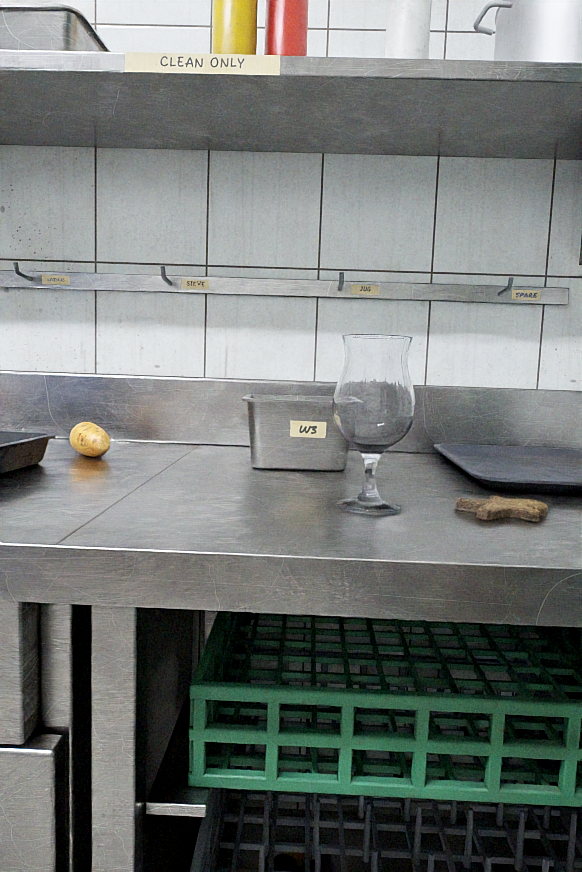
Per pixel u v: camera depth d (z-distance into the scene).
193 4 1.029
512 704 0.542
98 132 0.985
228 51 0.818
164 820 0.931
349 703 0.547
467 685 0.752
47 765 0.505
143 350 1.095
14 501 0.606
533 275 1.061
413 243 1.062
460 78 0.767
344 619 0.926
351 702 0.546
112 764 0.505
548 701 0.544
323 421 0.833
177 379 1.082
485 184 1.047
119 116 0.918
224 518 0.567
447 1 1.017
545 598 0.454
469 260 1.062
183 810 0.539
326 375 1.091
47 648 0.526
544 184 1.045
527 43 0.823
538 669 0.792
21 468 0.791
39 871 0.516
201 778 0.559
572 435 1.073
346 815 1.136
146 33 1.037
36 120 0.945
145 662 0.525
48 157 1.064
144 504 0.612
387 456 1.026
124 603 0.464
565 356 1.075
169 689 0.931
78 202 1.071
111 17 1.036
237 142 1.007
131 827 0.510
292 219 1.063
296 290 1.063
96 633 0.493
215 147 1.034
